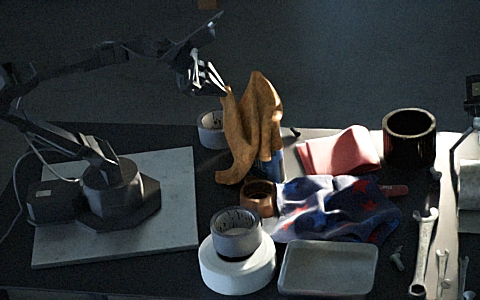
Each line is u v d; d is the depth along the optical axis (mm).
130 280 2324
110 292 2301
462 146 2569
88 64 2278
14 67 2263
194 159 2640
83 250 2394
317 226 2358
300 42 4763
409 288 2198
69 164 2653
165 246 2376
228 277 2225
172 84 4604
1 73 2236
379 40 4707
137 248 2380
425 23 4778
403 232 2352
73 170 2632
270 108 2404
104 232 2435
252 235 2249
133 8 5167
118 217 2457
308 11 4969
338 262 2295
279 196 2463
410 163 2507
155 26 5009
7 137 4421
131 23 5055
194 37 2310
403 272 2255
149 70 4712
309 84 4494
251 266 2237
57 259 2379
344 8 4956
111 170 2408
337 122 4261
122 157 2511
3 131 4459
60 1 5300
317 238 2333
